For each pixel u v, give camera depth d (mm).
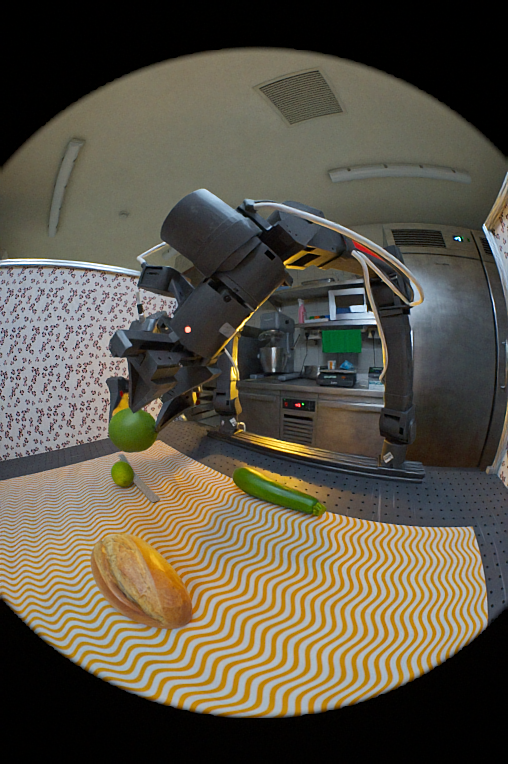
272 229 133
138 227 1333
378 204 1017
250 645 60
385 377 325
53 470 283
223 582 150
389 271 244
